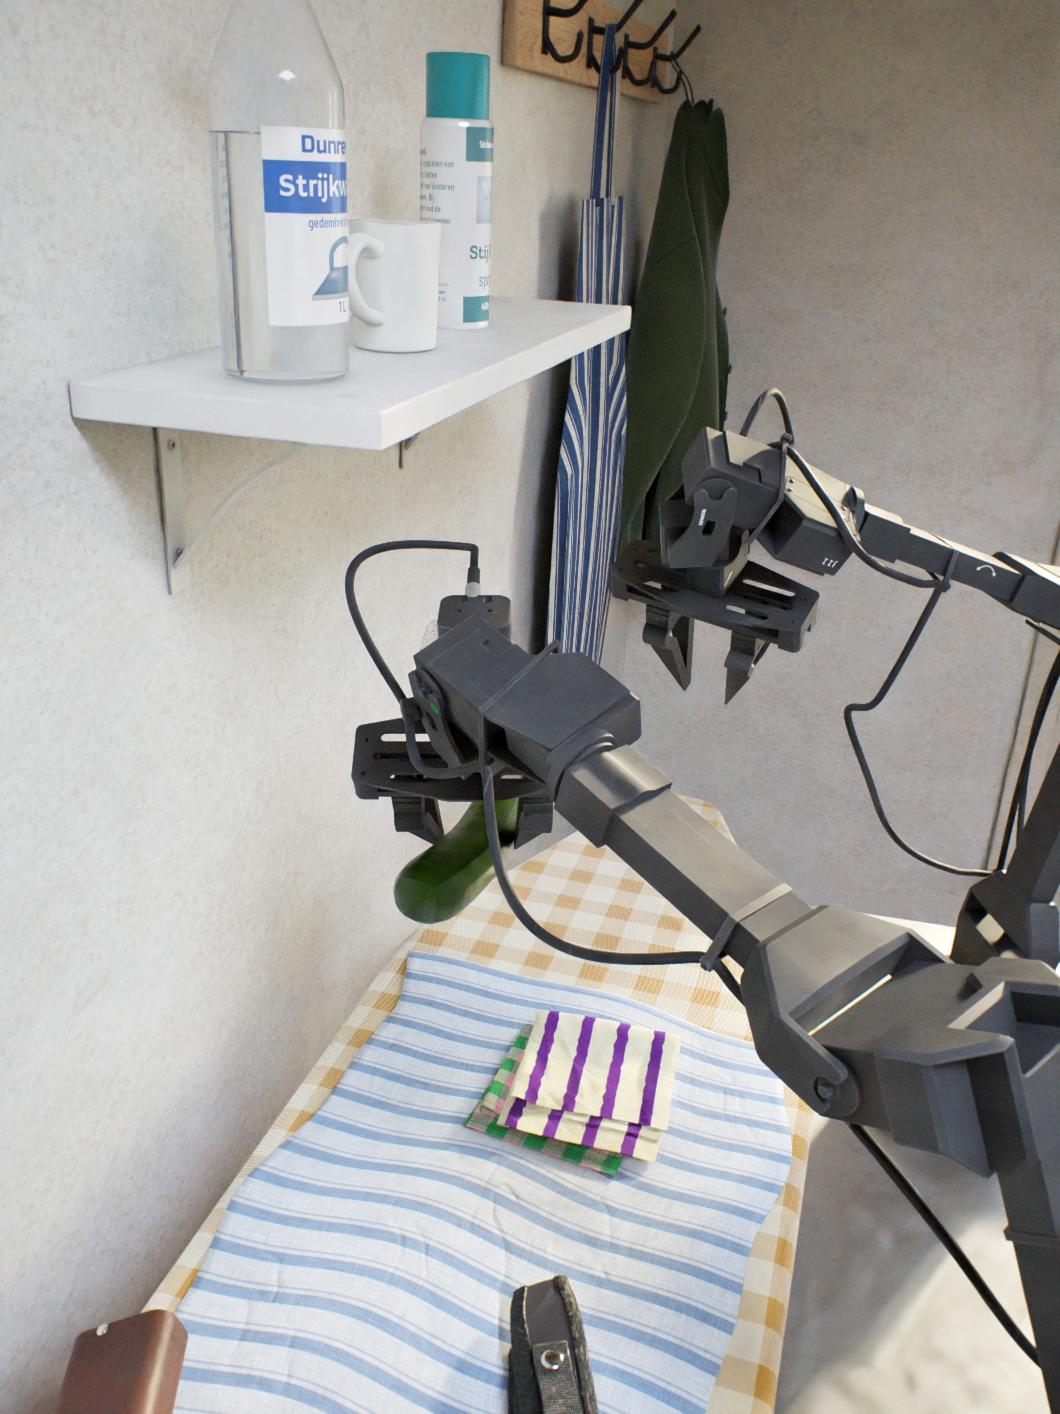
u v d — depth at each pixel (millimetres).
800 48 2044
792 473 816
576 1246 802
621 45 1712
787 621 858
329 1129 888
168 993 949
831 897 2623
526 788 761
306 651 1089
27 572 715
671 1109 922
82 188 709
